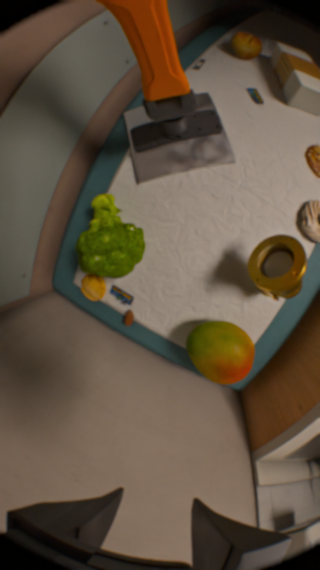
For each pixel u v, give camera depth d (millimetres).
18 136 151
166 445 254
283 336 366
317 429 195
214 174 312
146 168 321
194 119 268
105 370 368
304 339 359
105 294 416
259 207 313
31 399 207
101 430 232
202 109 265
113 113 310
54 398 238
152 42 59
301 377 301
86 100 209
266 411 337
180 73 111
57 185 322
